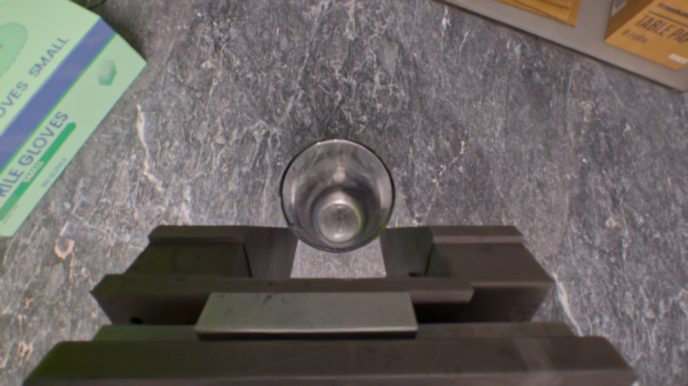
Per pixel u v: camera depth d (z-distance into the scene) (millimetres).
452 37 345
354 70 332
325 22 345
